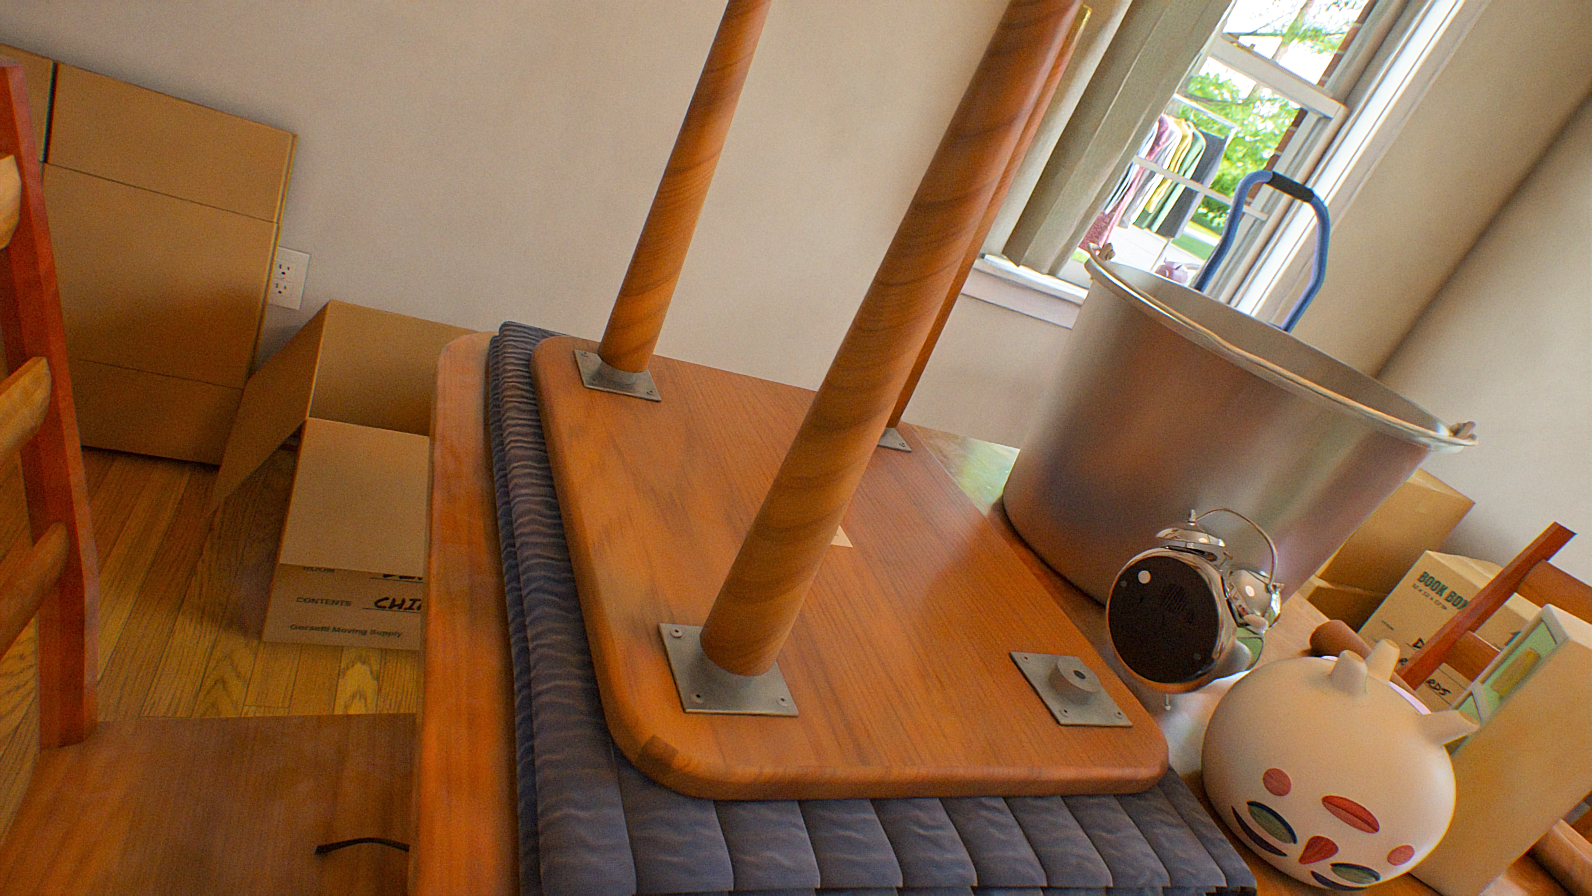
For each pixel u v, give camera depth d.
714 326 2.008
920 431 1.096
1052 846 0.506
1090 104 1.875
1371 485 0.785
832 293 2.052
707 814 0.433
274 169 1.559
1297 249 2.375
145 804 0.680
